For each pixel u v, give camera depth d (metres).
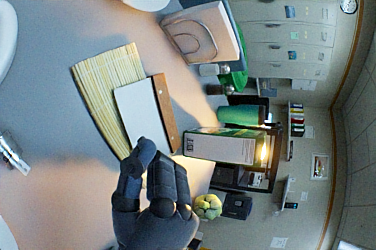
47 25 0.084
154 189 0.097
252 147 0.303
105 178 0.191
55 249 0.079
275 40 1.396
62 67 0.123
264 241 1.810
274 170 1.269
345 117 2.049
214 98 0.550
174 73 0.332
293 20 1.063
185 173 0.138
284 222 1.861
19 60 0.066
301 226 1.671
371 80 1.025
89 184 0.164
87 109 0.165
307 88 2.065
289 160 2.375
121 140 0.209
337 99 2.103
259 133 0.347
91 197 0.164
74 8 0.107
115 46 0.189
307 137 2.424
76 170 0.148
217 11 0.217
